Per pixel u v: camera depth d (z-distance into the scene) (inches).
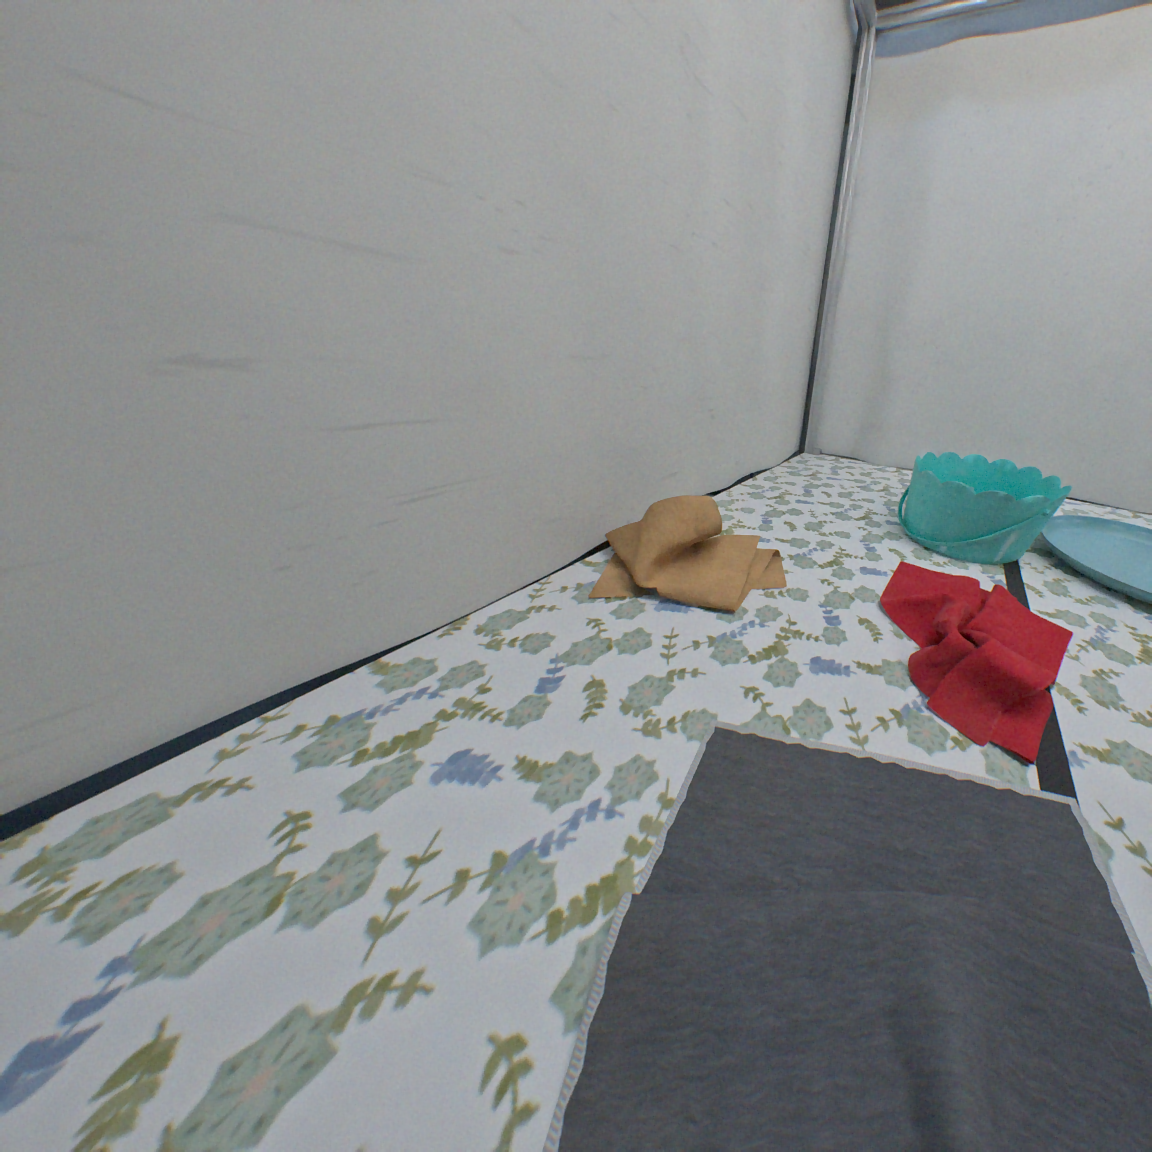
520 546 11.96
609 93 10.39
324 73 6.25
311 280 6.76
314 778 6.79
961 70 20.67
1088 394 24.89
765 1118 4.12
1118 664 11.50
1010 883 6.23
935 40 20.70
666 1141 3.95
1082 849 6.77
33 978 4.57
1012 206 22.41
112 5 4.76
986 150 21.76
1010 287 24.10
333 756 7.16
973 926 5.52
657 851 6.22
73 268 5.09
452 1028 4.50
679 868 6.04
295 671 8.37
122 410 5.71
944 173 22.78
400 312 7.91
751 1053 4.48
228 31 5.45
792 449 32.84
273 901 5.34
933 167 22.88
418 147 7.43
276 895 5.39
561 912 5.49
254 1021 4.42
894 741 8.47
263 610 7.64
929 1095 4.15
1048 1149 4.10
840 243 25.70
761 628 11.60
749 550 14.87
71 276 5.10
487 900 5.53
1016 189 22.02
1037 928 5.59
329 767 6.98
